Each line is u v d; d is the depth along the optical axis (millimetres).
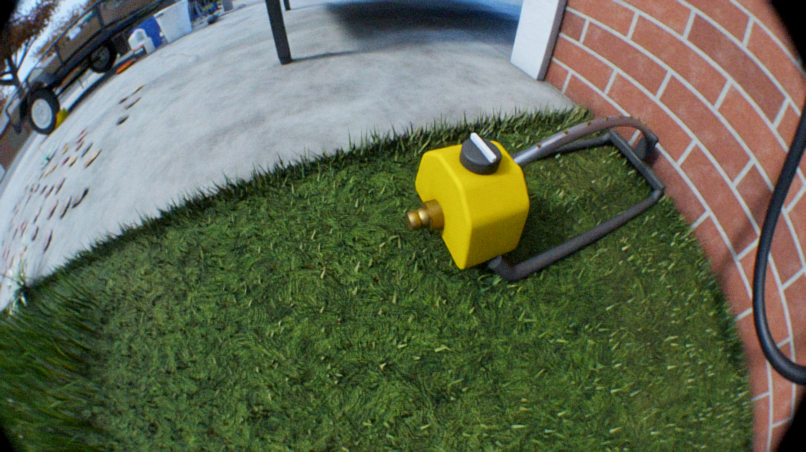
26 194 446
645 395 177
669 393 169
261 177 347
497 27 802
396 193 330
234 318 243
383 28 727
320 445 181
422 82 491
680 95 231
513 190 210
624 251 280
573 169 360
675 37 183
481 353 227
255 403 198
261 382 210
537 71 511
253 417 190
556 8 367
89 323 212
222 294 257
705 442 100
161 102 557
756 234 140
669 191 318
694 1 102
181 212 320
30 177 545
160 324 231
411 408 202
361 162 360
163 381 195
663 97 266
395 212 314
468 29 747
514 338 233
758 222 134
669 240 287
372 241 293
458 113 428
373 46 619
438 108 435
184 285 260
